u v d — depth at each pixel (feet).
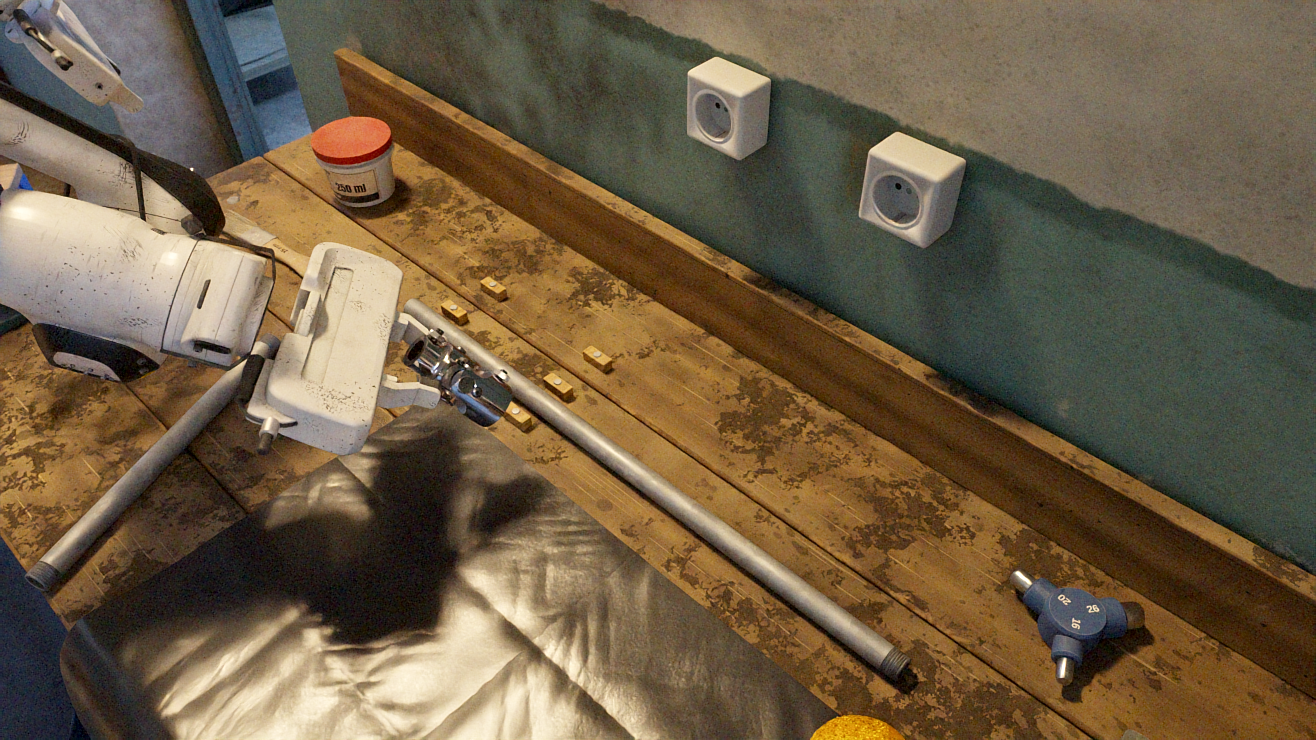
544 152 3.528
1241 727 2.240
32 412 2.992
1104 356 2.309
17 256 2.079
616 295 3.371
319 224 3.688
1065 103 2.049
